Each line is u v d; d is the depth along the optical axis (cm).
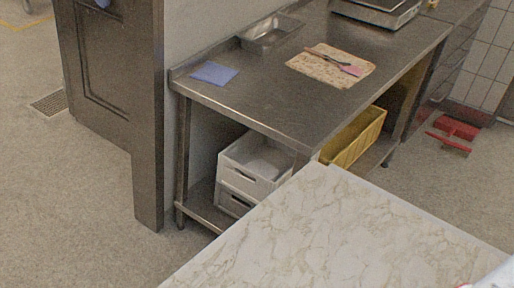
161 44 188.0
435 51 250.4
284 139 172.4
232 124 263.0
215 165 270.6
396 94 275.8
